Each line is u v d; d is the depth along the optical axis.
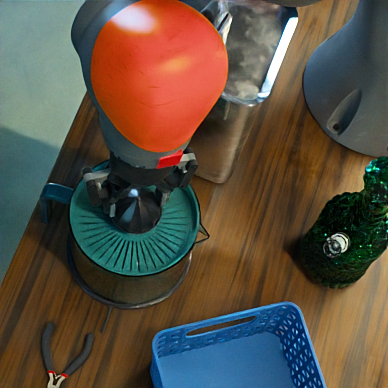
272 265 1.275
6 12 2.288
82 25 0.838
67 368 1.165
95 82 0.817
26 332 1.187
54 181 1.285
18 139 2.140
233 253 1.275
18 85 2.202
